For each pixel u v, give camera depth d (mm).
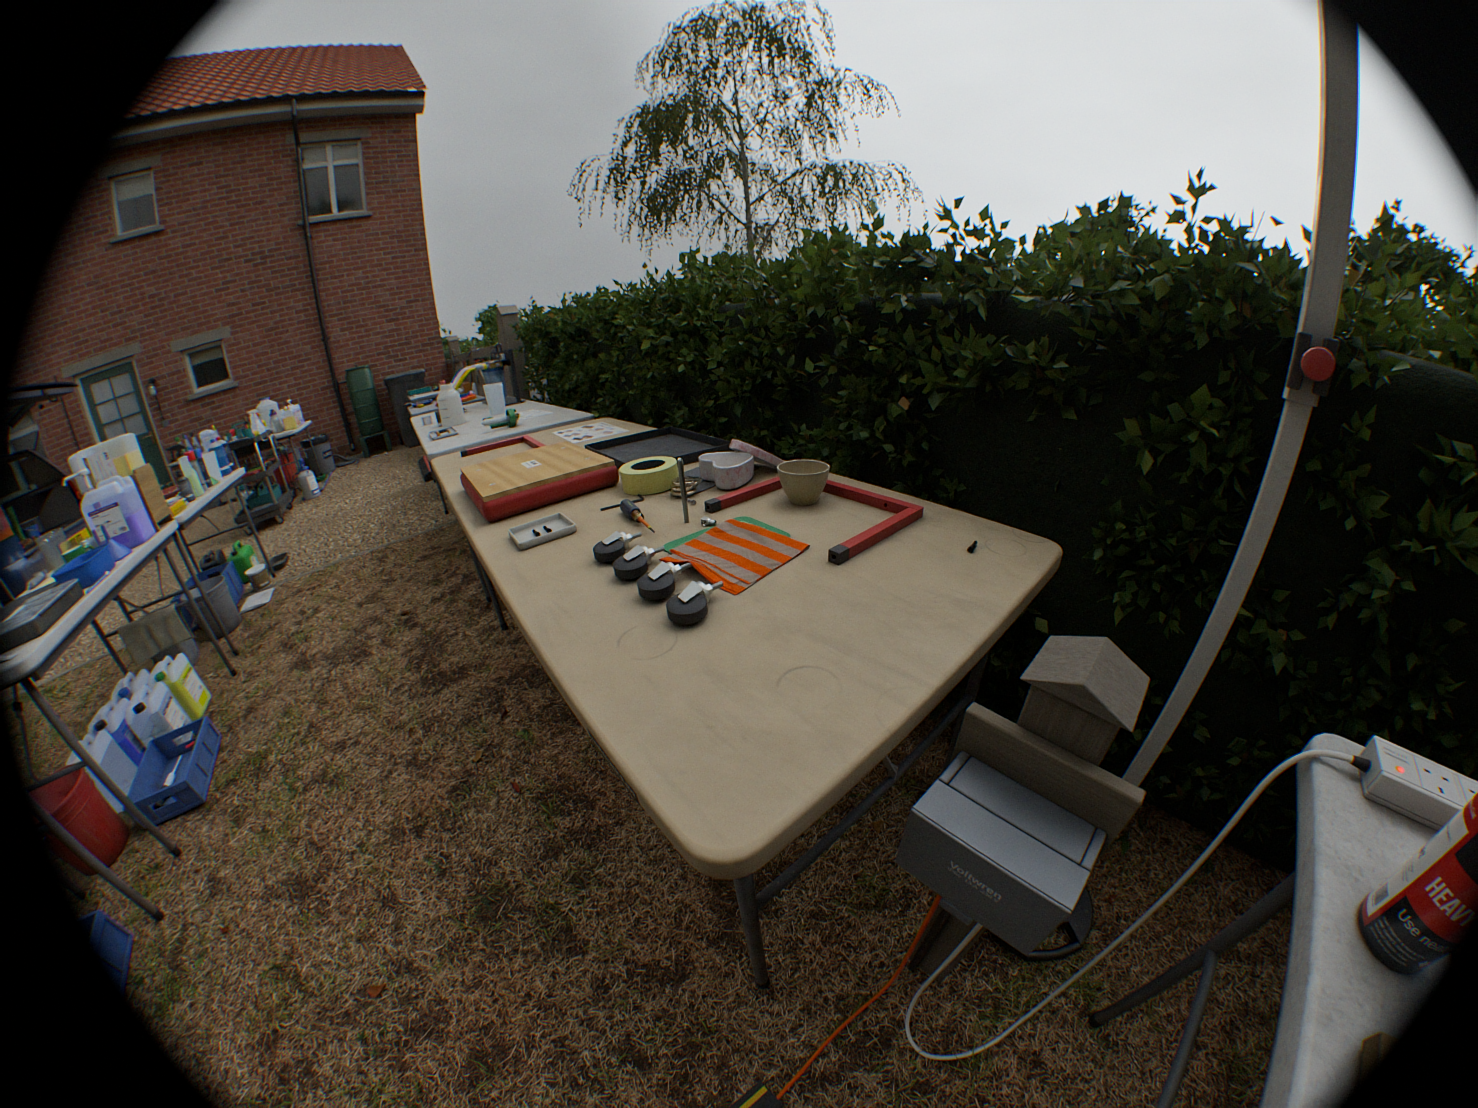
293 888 740
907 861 437
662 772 368
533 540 762
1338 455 484
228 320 3694
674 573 632
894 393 1065
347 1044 490
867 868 941
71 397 2436
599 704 439
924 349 1049
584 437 1548
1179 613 739
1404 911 130
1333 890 190
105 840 578
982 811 395
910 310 1045
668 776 365
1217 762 786
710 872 308
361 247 4576
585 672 481
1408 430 400
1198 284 578
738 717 425
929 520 822
